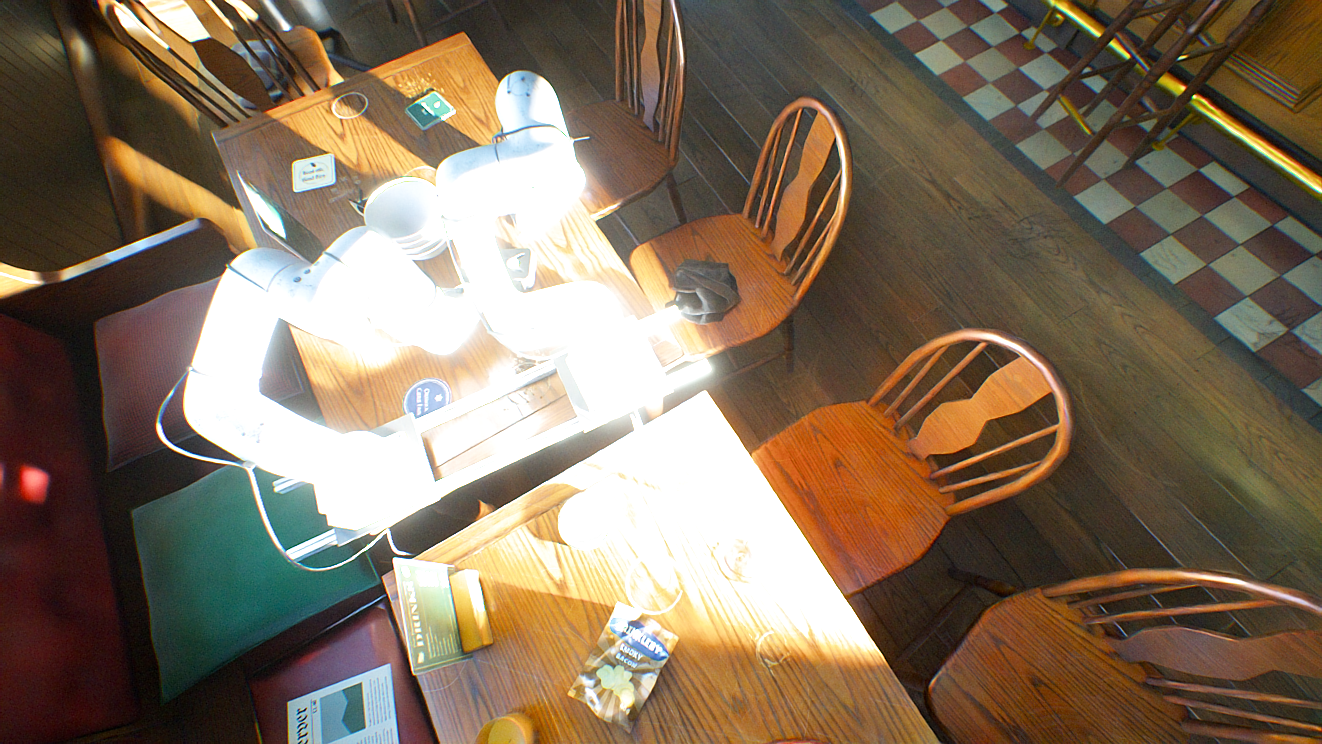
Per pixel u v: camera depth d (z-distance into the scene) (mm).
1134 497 1650
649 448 995
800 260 1996
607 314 782
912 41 2395
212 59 1530
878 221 2049
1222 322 1852
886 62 2353
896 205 2074
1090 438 1719
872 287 1945
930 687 1099
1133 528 1617
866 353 1851
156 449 1253
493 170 649
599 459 990
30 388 1202
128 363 1268
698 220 1536
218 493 1153
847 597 1165
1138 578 941
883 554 1192
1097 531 1616
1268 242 1959
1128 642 1070
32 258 1542
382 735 1078
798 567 911
